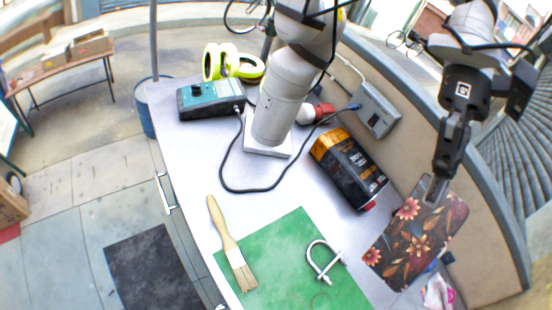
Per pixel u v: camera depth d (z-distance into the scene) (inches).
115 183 42.34
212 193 15.94
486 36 5.16
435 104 17.59
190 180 16.02
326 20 10.24
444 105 8.13
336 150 18.76
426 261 7.98
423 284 15.36
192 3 113.41
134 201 41.70
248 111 22.43
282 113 16.16
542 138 23.11
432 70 262.30
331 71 24.92
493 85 5.61
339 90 24.94
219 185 16.51
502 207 11.52
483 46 4.30
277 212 16.53
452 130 6.24
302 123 22.50
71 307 23.21
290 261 14.38
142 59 72.08
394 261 9.27
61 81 53.85
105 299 27.82
